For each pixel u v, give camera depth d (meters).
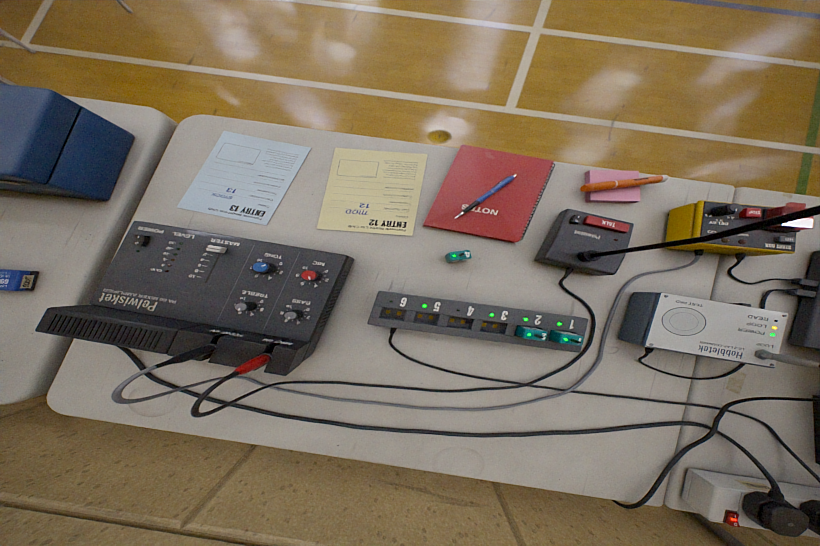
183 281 0.298
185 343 0.258
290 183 0.360
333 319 0.341
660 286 0.345
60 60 1.197
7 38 1.210
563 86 1.182
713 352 0.293
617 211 0.357
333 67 1.193
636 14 1.223
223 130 0.370
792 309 0.342
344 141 0.368
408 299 0.316
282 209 0.357
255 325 0.293
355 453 0.323
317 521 0.311
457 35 1.211
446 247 0.351
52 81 1.186
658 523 0.382
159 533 0.273
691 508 0.316
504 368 0.334
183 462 0.369
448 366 0.334
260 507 0.318
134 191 0.367
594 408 0.329
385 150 0.366
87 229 0.354
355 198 0.358
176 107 1.172
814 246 0.351
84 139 0.316
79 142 0.312
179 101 1.175
